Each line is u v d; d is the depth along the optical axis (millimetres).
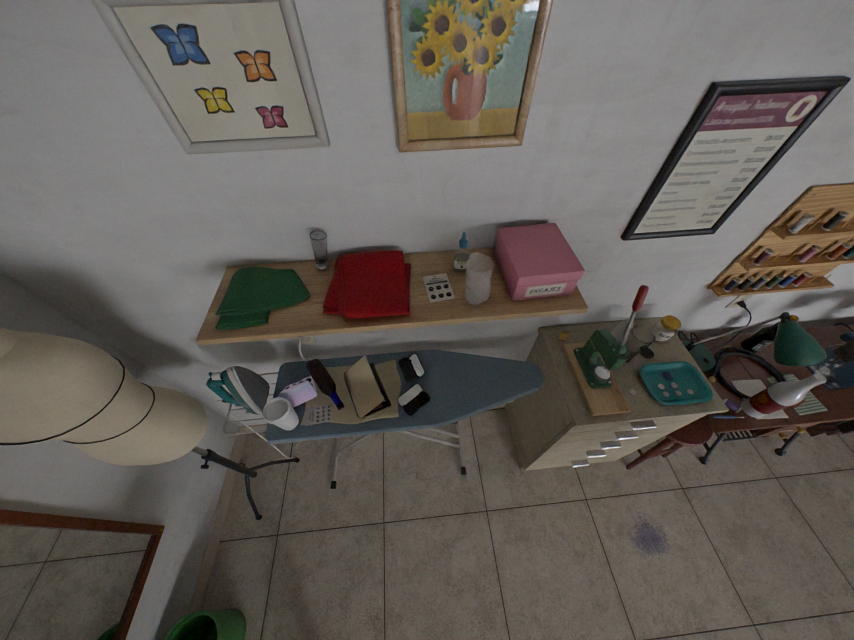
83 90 566
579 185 817
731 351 1417
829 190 893
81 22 498
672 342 1284
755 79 657
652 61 614
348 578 1540
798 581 1516
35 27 498
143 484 1238
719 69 636
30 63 531
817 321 1545
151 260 875
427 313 799
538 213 874
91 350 728
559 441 1294
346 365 1280
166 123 619
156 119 612
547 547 1606
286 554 1600
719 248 1059
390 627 1433
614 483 1781
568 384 1176
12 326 875
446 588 1514
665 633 1412
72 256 841
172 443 992
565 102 657
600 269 1086
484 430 1969
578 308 804
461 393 1201
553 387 1277
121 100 583
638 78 635
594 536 1632
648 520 1672
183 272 920
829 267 1184
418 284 861
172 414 978
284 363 1289
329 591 1511
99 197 722
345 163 714
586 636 1409
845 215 924
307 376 1252
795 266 1076
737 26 583
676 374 1195
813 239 1051
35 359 668
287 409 1036
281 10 497
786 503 1713
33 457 897
